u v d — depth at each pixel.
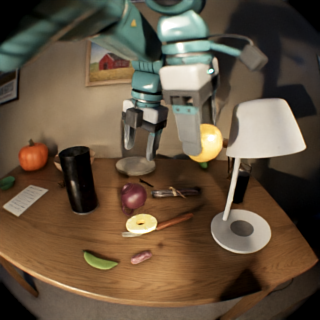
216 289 0.270
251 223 0.444
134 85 0.320
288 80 0.828
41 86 0.850
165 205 0.575
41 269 0.264
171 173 0.813
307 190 1.142
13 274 0.460
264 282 0.258
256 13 0.658
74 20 0.065
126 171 0.754
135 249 0.387
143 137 0.988
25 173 0.734
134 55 0.216
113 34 0.144
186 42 0.159
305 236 1.119
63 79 0.847
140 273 0.318
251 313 0.592
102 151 1.018
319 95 0.834
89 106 0.918
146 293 0.267
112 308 0.698
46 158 0.825
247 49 0.134
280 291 0.679
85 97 0.897
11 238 0.315
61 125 0.954
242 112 0.306
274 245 0.362
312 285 0.557
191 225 0.479
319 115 0.895
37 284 0.684
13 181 0.590
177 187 0.691
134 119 0.339
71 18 0.060
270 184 1.105
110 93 0.894
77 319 0.540
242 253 0.354
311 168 1.062
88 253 0.349
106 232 0.436
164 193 0.614
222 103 0.913
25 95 0.861
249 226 0.433
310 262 0.255
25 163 0.718
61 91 0.875
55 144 0.999
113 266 0.325
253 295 0.407
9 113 0.897
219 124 0.957
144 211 0.540
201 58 0.173
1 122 0.917
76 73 0.840
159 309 0.726
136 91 0.332
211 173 0.817
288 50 0.741
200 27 0.144
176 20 0.144
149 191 0.658
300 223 1.277
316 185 1.127
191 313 0.689
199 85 0.178
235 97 0.897
